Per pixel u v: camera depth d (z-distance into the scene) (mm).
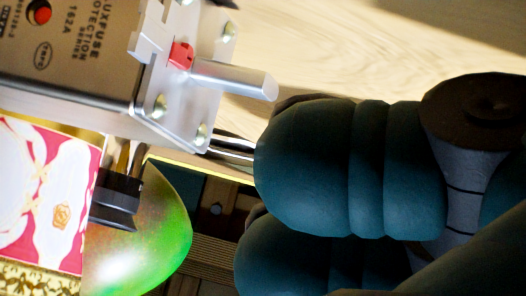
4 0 253
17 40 251
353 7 243
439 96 126
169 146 280
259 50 306
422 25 242
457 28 238
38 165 375
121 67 244
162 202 529
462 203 122
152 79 244
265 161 127
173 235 532
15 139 372
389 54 274
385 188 123
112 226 497
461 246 80
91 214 464
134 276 526
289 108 130
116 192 469
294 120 126
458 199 122
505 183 118
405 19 241
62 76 247
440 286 75
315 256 137
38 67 249
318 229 128
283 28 276
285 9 259
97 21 247
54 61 248
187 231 541
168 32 247
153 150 614
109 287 523
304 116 126
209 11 266
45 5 252
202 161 604
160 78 248
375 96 325
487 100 124
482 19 227
